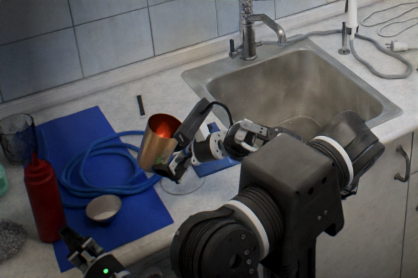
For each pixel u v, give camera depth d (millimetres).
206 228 883
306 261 1060
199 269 856
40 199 1210
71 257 1023
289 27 2038
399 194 1761
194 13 1833
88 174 1434
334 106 1897
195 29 1856
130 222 1314
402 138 1668
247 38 1844
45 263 1221
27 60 1601
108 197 1338
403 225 1834
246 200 932
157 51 1810
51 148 1518
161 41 1805
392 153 1667
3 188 1371
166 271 1373
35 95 1636
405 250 1894
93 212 1318
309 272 1093
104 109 1660
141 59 1790
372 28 2064
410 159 1732
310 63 1952
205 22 1867
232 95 1855
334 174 982
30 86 1631
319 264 1669
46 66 1636
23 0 1538
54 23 1605
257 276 903
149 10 1746
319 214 983
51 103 1663
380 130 1594
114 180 1423
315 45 1956
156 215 1332
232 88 1846
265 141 1264
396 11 2172
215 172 1449
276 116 1982
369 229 1741
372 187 1674
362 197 1665
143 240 1273
